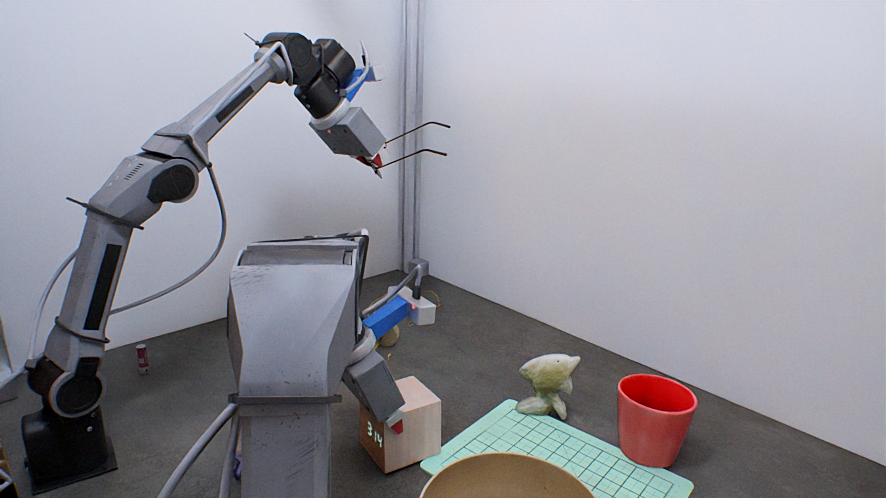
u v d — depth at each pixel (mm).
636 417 770
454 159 1327
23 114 870
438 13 1277
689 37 900
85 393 701
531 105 1143
